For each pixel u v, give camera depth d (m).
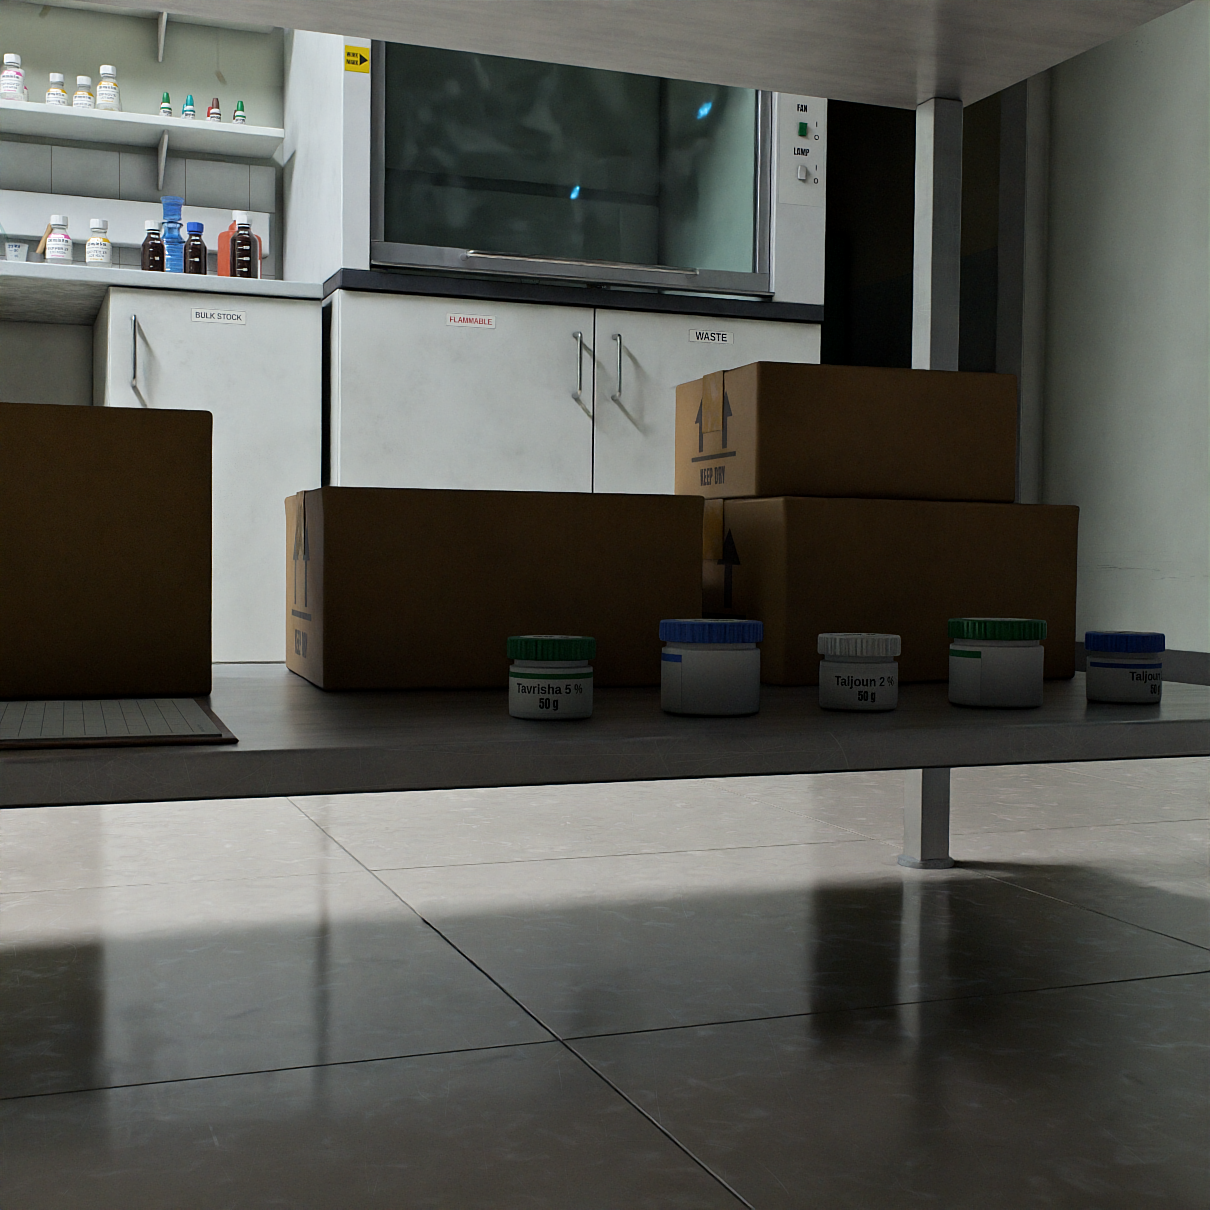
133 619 1.082
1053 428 4.585
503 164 3.933
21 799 0.761
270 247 3.800
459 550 1.169
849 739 0.924
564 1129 0.893
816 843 1.806
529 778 0.854
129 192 3.679
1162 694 1.204
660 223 4.102
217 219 3.706
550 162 3.977
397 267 3.200
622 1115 0.916
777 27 1.430
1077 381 4.482
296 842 1.773
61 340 3.618
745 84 1.603
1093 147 4.414
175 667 1.093
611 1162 0.845
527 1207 0.785
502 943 1.320
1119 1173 0.838
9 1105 0.922
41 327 3.601
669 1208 0.786
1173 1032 1.091
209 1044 1.041
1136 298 4.247
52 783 0.766
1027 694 1.073
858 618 1.261
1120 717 1.021
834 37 1.455
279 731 0.886
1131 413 4.267
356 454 3.190
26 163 3.597
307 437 3.223
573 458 3.357
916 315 1.671
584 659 0.965
